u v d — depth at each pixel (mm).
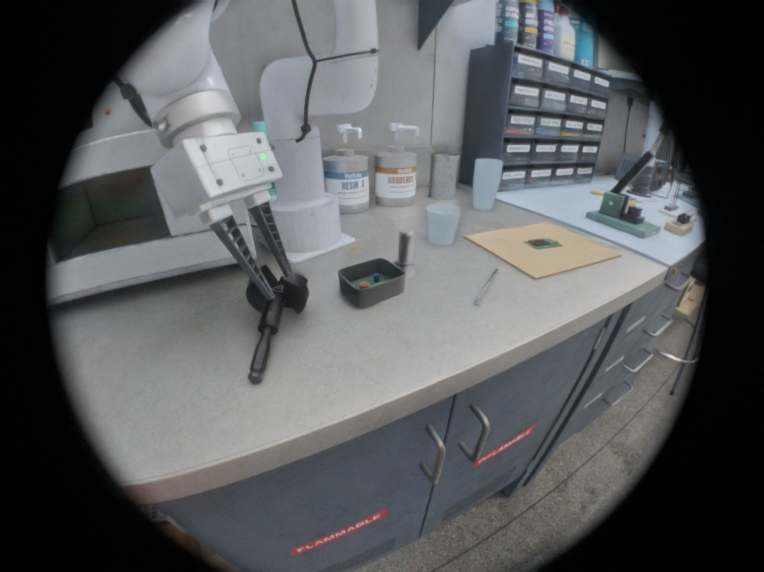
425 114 807
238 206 366
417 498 489
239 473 194
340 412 219
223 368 257
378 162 674
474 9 713
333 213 465
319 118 698
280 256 310
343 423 216
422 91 771
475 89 787
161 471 171
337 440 223
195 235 358
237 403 225
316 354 274
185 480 176
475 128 828
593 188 929
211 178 220
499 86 710
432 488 502
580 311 325
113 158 279
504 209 682
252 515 304
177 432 199
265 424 209
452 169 724
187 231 351
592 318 339
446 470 478
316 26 597
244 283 392
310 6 571
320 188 455
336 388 239
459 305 341
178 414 213
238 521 299
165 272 378
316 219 443
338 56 318
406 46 697
